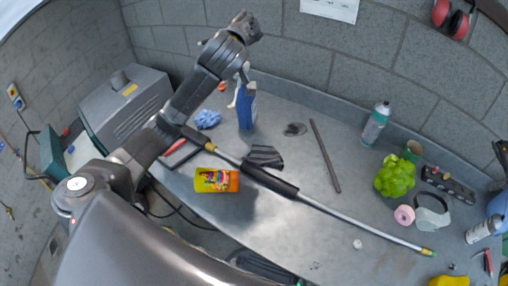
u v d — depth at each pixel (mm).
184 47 1084
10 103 391
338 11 537
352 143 714
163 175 615
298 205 560
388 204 548
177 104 366
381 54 565
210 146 658
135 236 101
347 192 584
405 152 597
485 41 272
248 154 678
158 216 1234
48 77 741
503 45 218
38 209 794
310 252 468
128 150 293
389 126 670
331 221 525
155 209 1359
